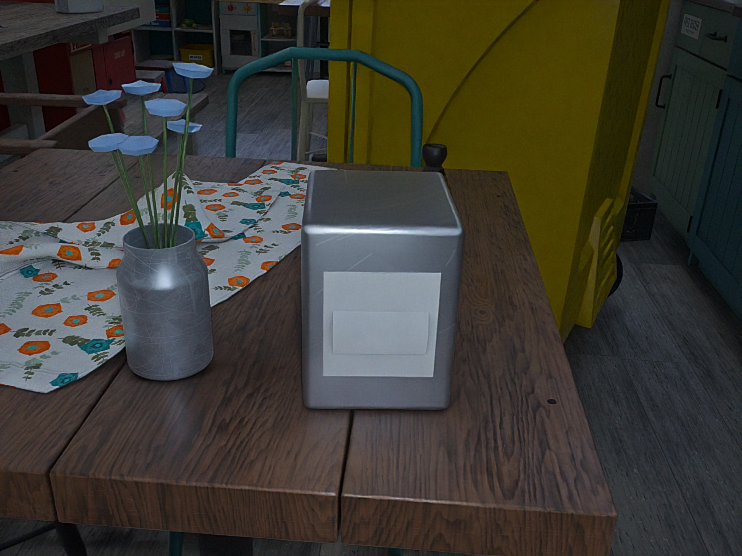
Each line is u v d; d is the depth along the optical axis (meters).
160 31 5.745
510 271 0.711
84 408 0.493
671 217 2.975
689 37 2.765
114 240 0.730
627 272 2.535
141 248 0.529
